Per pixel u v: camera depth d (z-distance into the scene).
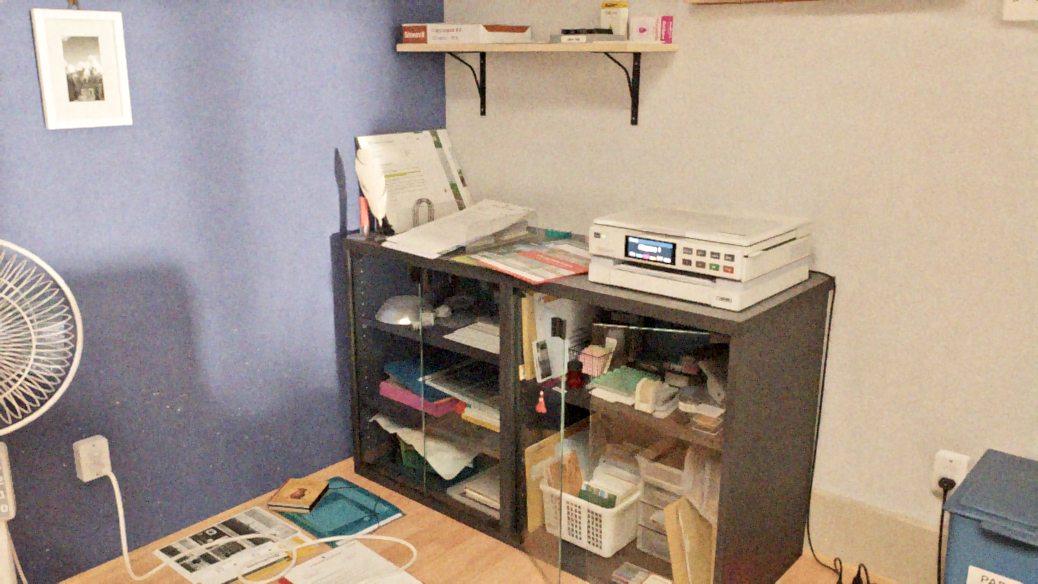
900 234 1.931
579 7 2.355
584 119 2.417
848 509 2.114
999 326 1.839
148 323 2.120
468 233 2.349
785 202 2.088
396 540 2.259
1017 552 1.546
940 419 1.955
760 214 2.011
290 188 2.362
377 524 2.340
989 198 1.803
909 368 1.977
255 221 2.297
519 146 2.587
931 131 1.849
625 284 1.913
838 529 2.141
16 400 1.919
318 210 2.445
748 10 2.053
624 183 2.373
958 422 1.931
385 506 2.432
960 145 1.818
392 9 2.520
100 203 1.982
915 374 1.971
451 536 2.288
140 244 2.070
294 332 2.456
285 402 2.475
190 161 2.129
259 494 2.463
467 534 2.298
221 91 2.159
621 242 1.898
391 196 2.514
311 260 2.457
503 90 2.584
